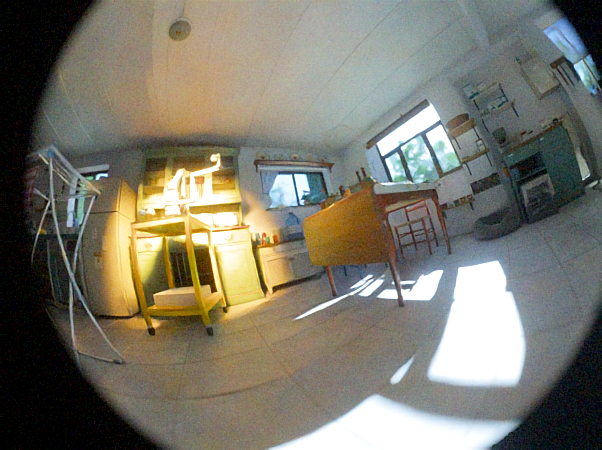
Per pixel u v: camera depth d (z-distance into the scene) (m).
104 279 0.694
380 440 0.116
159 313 0.723
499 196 1.483
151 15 0.421
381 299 1.087
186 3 0.532
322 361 0.548
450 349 0.369
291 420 0.226
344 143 3.617
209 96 1.591
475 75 1.594
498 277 0.625
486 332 0.337
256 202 2.622
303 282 2.279
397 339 0.575
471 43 1.268
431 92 2.083
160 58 0.860
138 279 0.736
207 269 1.891
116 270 0.836
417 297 0.914
